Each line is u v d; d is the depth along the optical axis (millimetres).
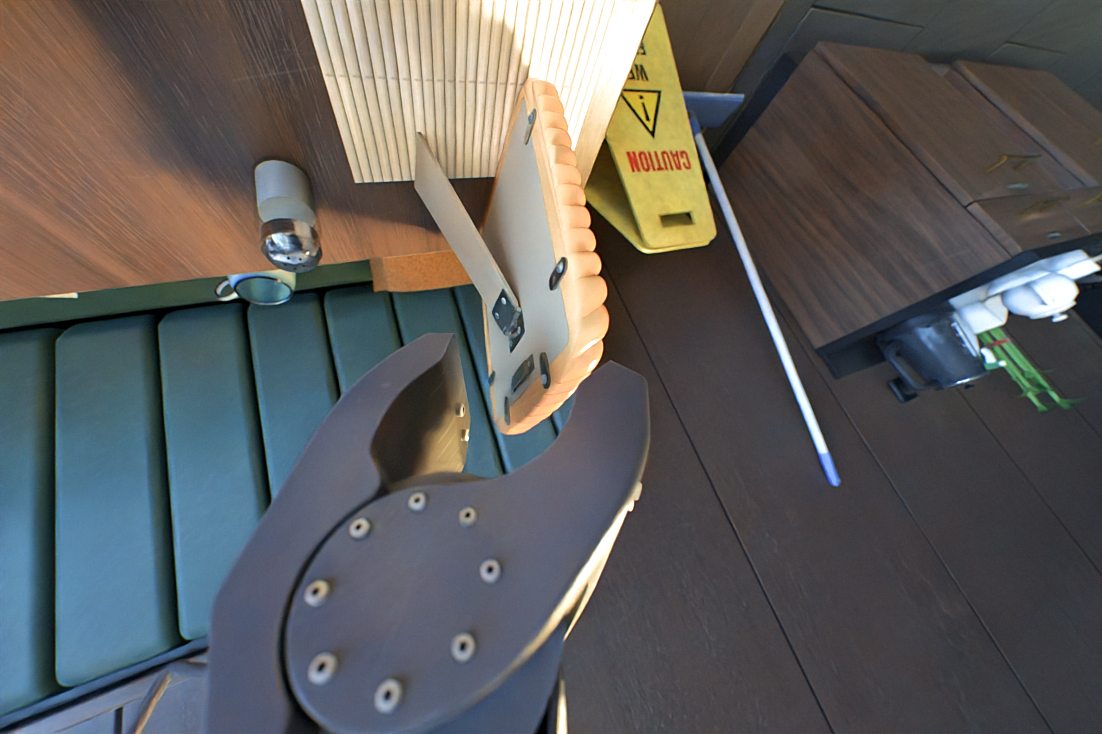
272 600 66
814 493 985
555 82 237
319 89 201
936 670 862
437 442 141
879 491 1039
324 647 61
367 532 75
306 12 169
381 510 79
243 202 245
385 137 233
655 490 882
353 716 54
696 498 899
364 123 221
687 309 1157
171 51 168
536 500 81
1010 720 854
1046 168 1151
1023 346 1526
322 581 68
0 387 552
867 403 1172
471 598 66
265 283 634
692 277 1224
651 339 1072
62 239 227
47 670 482
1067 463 1282
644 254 1215
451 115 234
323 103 208
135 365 606
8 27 147
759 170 1249
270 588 67
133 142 195
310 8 168
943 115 1002
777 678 773
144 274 269
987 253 816
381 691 55
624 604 763
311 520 77
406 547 73
